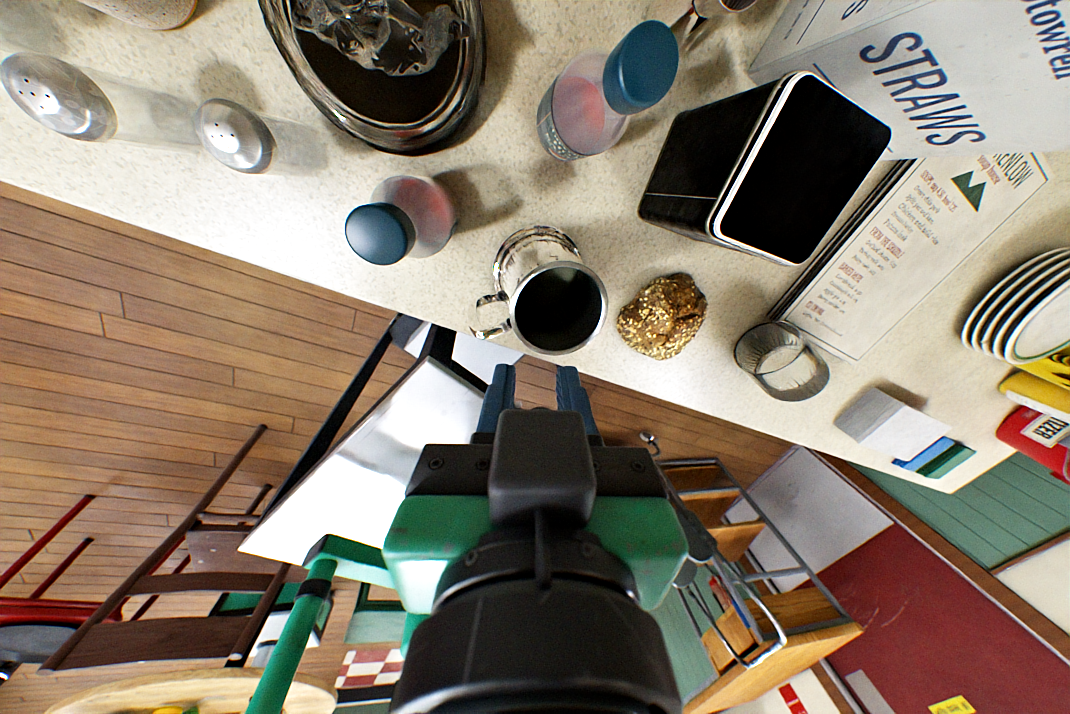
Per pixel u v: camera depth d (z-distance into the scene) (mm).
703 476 2125
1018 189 375
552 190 306
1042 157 358
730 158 215
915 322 494
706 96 287
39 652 1244
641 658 52
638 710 53
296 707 1270
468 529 75
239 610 1690
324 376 1326
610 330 403
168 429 1330
